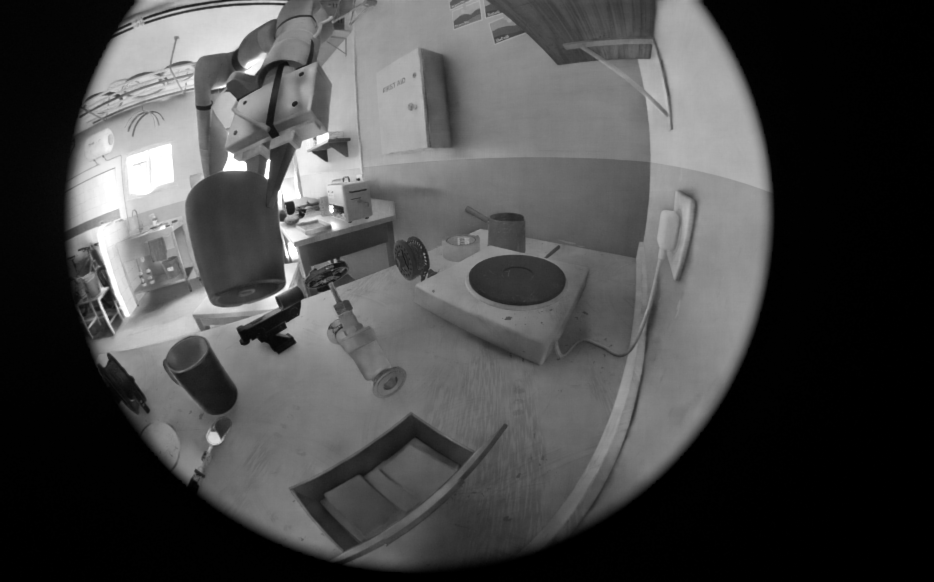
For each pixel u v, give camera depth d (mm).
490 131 796
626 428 87
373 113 1337
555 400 191
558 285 330
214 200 138
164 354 206
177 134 1975
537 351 244
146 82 842
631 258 471
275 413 188
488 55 706
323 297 491
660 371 94
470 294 369
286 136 184
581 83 504
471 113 836
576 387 198
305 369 278
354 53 1359
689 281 100
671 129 168
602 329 281
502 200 825
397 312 430
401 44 1020
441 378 266
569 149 596
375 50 1193
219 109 2377
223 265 131
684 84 96
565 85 544
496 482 109
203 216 133
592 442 114
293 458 131
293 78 192
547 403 191
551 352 272
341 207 1241
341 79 1588
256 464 105
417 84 819
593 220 580
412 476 115
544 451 129
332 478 99
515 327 273
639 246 433
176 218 2131
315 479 87
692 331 67
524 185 744
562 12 173
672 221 143
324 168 2180
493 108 760
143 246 1451
